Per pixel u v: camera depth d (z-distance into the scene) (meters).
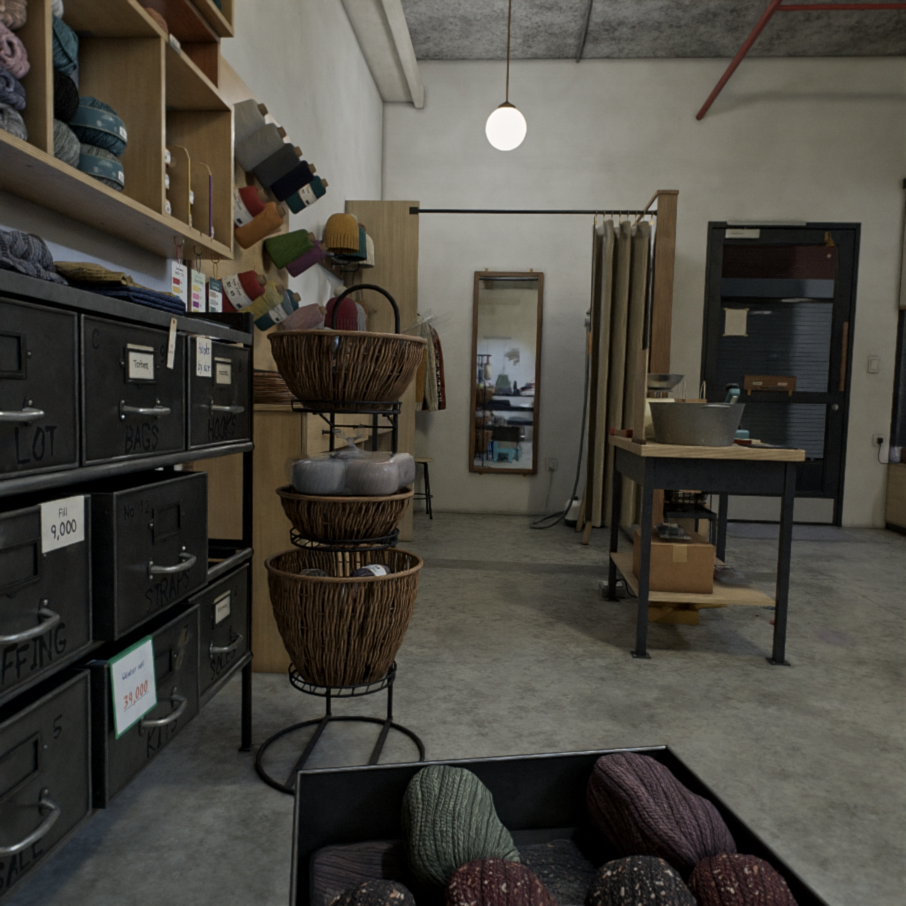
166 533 1.224
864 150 5.312
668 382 2.855
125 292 1.230
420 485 5.733
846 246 5.375
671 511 4.524
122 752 1.141
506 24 4.947
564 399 5.601
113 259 1.863
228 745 1.836
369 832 0.721
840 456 5.493
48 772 0.976
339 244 3.721
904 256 5.315
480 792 0.651
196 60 2.089
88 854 1.390
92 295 1.069
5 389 0.889
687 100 5.379
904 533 5.221
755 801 1.638
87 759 1.069
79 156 1.468
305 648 1.643
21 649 0.904
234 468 2.282
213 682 1.571
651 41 5.128
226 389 1.594
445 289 5.610
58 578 0.978
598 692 2.233
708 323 5.488
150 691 1.205
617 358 4.271
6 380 0.890
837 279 5.402
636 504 4.441
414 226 4.374
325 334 1.543
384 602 1.633
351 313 3.778
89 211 1.604
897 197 5.318
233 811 1.546
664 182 5.433
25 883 0.948
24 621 0.908
